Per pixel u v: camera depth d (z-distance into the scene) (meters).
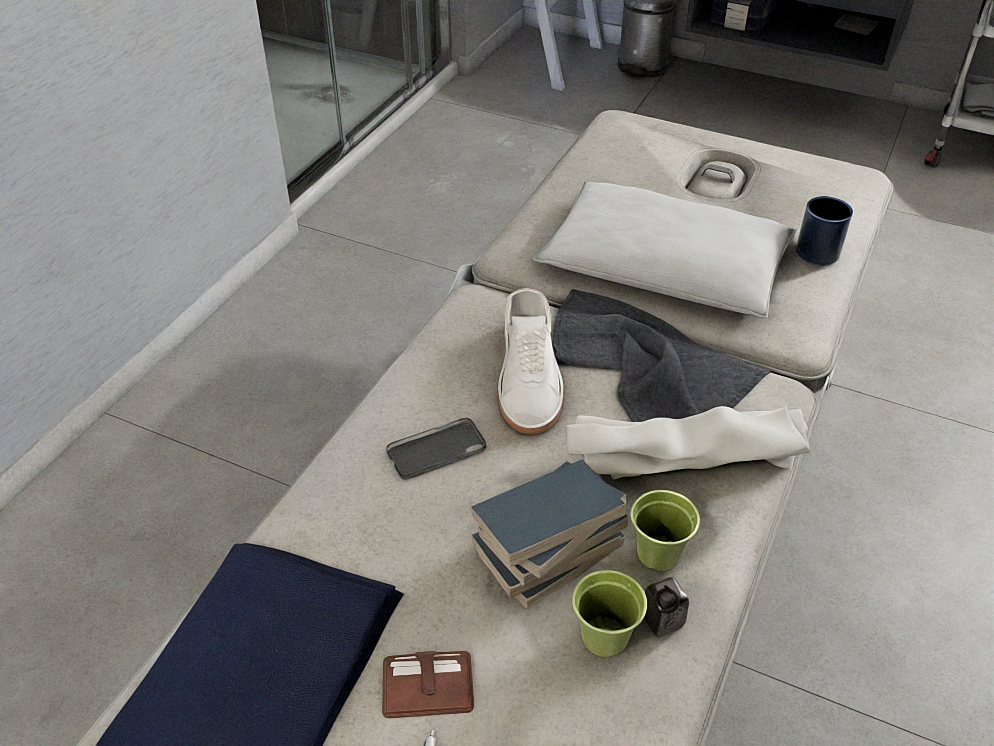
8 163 2.003
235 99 2.596
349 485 1.505
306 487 1.508
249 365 2.619
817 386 1.749
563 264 1.852
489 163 3.363
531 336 1.648
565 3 4.029
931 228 3.104
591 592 1.298
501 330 1.768
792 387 1.677
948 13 3.435
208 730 1.196
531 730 1.219
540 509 1.337
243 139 2.677
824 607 2.087
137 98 2.274
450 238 3.044
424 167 3.341
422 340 1.758
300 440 2.424
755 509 1.484
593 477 1.380
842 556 2.184
